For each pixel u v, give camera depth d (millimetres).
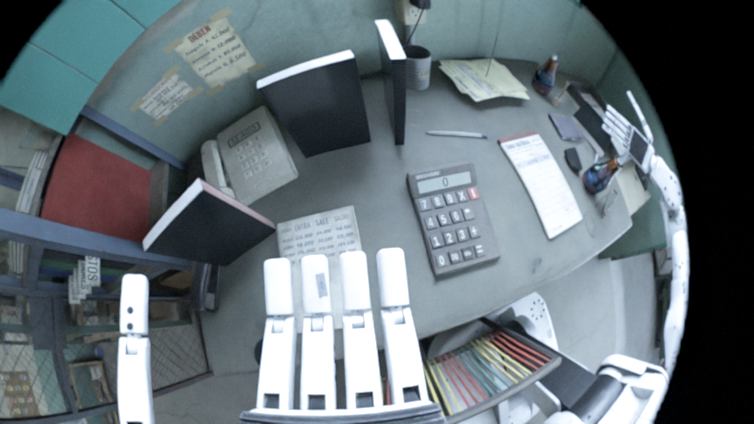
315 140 397
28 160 182
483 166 347
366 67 432
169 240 290
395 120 327
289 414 73
